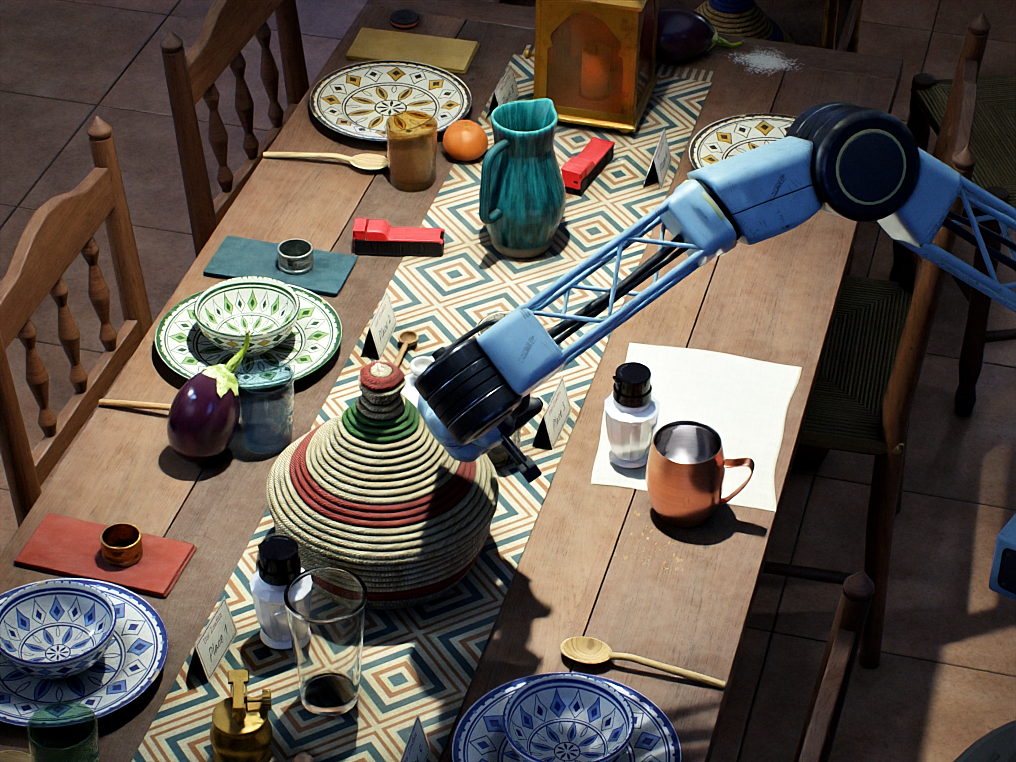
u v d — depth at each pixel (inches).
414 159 142.50
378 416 109.01
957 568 159.44
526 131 133.01
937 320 181.57
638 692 106.45
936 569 159.33
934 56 213.16
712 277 133.47
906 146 100.50
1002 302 106.94
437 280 132.59
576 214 138.03
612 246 99.17
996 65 212.13
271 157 142.14
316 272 132.57
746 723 147.91
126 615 110.02
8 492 163.70
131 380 125.08
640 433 118.49
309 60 210.46
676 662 109.32
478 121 145.87
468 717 105.15
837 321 150.74
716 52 153.20
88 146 198.74
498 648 109.84
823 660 106.00
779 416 123.64
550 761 103.24
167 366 126.08
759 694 149.81
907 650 153.18
